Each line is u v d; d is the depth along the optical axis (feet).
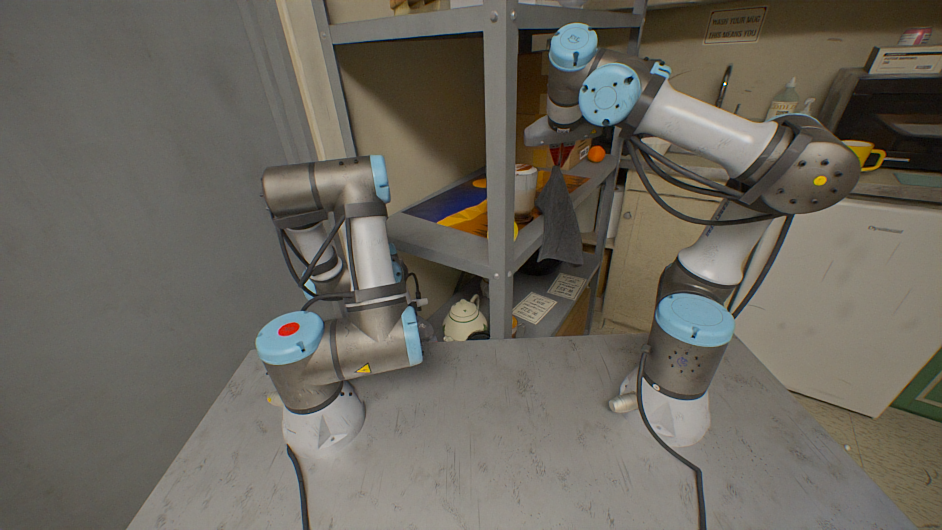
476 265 2.371
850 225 3.719
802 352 4.529
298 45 2.110
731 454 1.688
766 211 1.482
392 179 3.087
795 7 4.557
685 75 5.484
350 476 1.706
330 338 1.614
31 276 1.660
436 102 3.302
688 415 1.668
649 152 1.385
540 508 1.542
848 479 1.567
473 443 1.811
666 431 1.729
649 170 4.559
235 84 2.143
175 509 1.626
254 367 2.347
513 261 2.345
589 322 5.602
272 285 2.673
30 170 1.578
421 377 2.193
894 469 4.044
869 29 4.313
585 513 1.515
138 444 2.203
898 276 3.695
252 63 2.189
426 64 3.074
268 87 2.240
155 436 2.271
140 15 1.738
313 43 2.180
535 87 3.651
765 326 4.630
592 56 1.590
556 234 2.796
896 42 4.247
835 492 1.527
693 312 1.551
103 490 2.112
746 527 1.439
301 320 1.664
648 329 5.667
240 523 1.561
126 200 1.868
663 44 5.459
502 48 1.618
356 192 1.659
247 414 2.039
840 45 4.496
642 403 1.647
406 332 1.648
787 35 4.706
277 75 2.197
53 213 1.667
